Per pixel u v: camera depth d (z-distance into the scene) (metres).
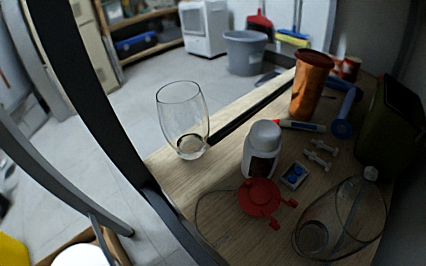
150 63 1.411
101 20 0.968
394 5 0.275
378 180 0.236
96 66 0.922
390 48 0.436
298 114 0.366
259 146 0.226
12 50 0.589
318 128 0.335
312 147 0.319
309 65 0.270
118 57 1.346
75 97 0.160
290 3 0.753
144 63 1.440
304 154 0.311
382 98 0.202
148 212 0.514
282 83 0.497
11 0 0.285
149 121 0.825
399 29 0.331
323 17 0.659
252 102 0.438
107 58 0.949
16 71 0.665
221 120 0.401
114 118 0.213
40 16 0.082
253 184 0.258
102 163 0.672
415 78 0.298
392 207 0.230
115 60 1.047
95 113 0.189
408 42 0.295
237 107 0.428
